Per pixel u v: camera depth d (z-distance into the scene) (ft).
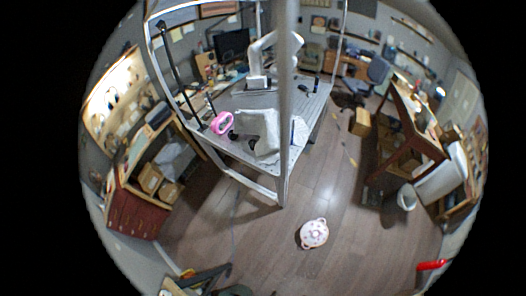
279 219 3.401
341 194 3.800
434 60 2.994
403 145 2.253
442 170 1.964
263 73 2.436
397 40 4.472
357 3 3.827
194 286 1.271
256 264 2.521
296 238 3.043
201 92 3.034
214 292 1.605
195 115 1.735
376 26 4.683
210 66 3.362
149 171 2.427
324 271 2.322
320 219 3.360
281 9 0.294
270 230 3.194
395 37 4.393
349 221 3.233
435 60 2.901
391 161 2.745
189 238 2.729
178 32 2.025
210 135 1.946
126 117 1.674
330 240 2.934
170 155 3.233
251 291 1.850
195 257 2.348
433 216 2.354
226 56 3.770
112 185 0.927
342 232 3.047
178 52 2.553
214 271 1.577
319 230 2.830
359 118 4.919
